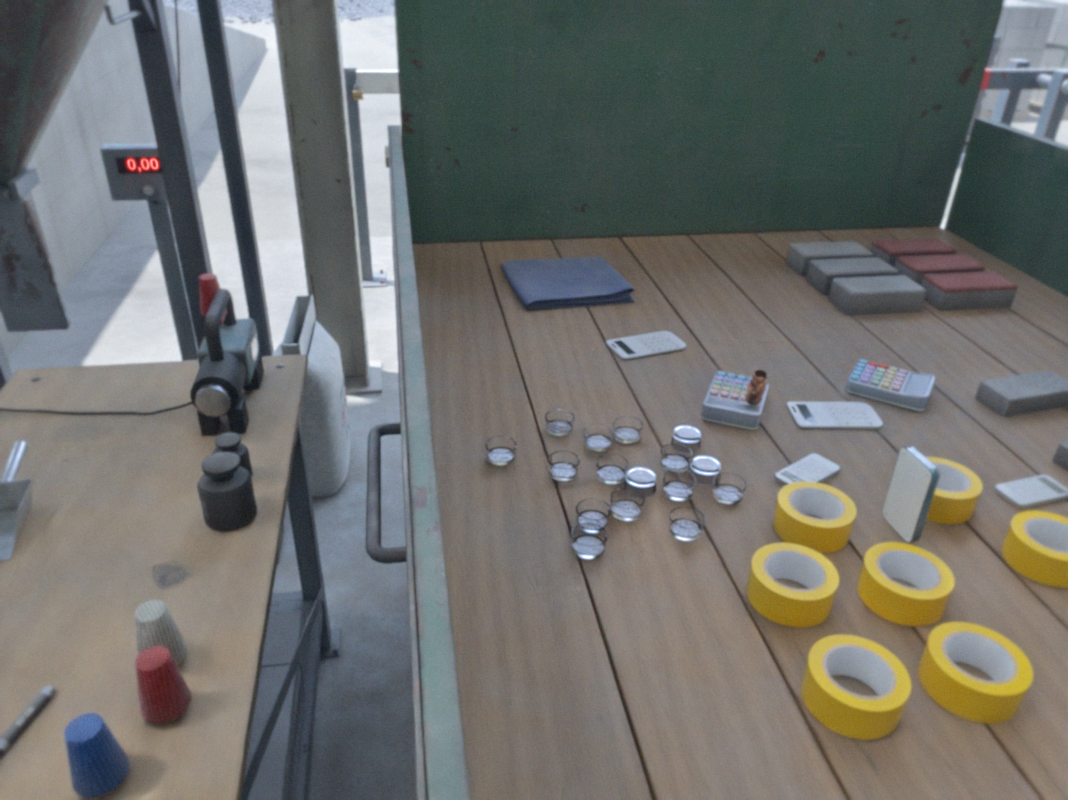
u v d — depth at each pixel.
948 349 1.877
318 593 1.998
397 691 2.081
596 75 2.246
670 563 1.231
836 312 2.044
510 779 0.916
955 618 1.145
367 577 2.436
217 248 4.786
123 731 0.984
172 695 0.976
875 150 2.482
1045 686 1.045
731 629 1.118
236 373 1.520
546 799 0.896
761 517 1.331
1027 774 0.936
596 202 2.427
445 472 1.420
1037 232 2.258
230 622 1.138
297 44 2.795
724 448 1.504
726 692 1.026
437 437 1.515
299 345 2.457
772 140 2.416
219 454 1.292
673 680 1.041
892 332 1.950
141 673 0.953
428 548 0.734
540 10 2.142
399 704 2.046
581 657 1.070
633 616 1.135
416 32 2.122
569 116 2.290
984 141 2.439
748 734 0.974
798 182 2.495
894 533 1.303
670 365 1.781
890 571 1.206
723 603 1.161
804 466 1.441
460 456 1.463
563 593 1.171
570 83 2.246
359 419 3.198
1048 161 2.205
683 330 1.935
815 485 1.322
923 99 2.425
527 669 1.051
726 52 2.269
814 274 2.172
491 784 0.911
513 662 1.061
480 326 1.930
